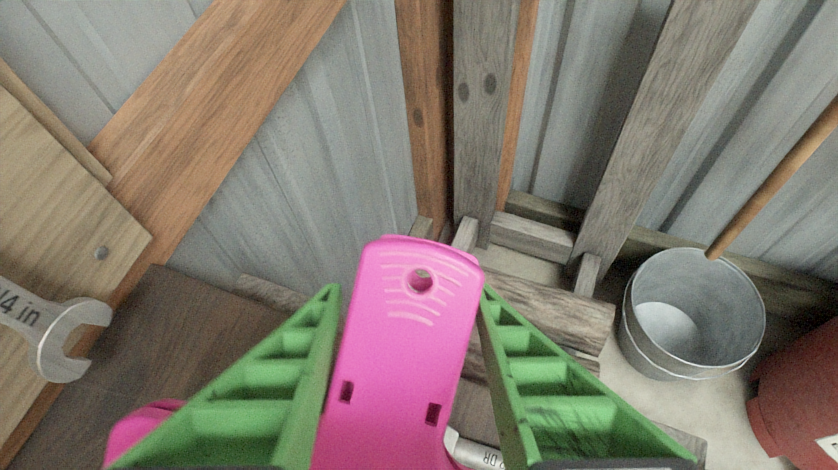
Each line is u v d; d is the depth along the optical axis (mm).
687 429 1120
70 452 319
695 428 1120
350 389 154
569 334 1042
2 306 240
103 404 332
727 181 991
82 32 330
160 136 360
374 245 129
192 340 350
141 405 331
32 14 296
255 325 354
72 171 287
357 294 130
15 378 292
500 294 1065
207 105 395
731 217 1070
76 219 298
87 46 336
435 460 133
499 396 110
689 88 733
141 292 369
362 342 131
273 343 121
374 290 129
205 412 97
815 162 884
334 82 656
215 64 390
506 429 103
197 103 384
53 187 279
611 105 942
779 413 1020
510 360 114
